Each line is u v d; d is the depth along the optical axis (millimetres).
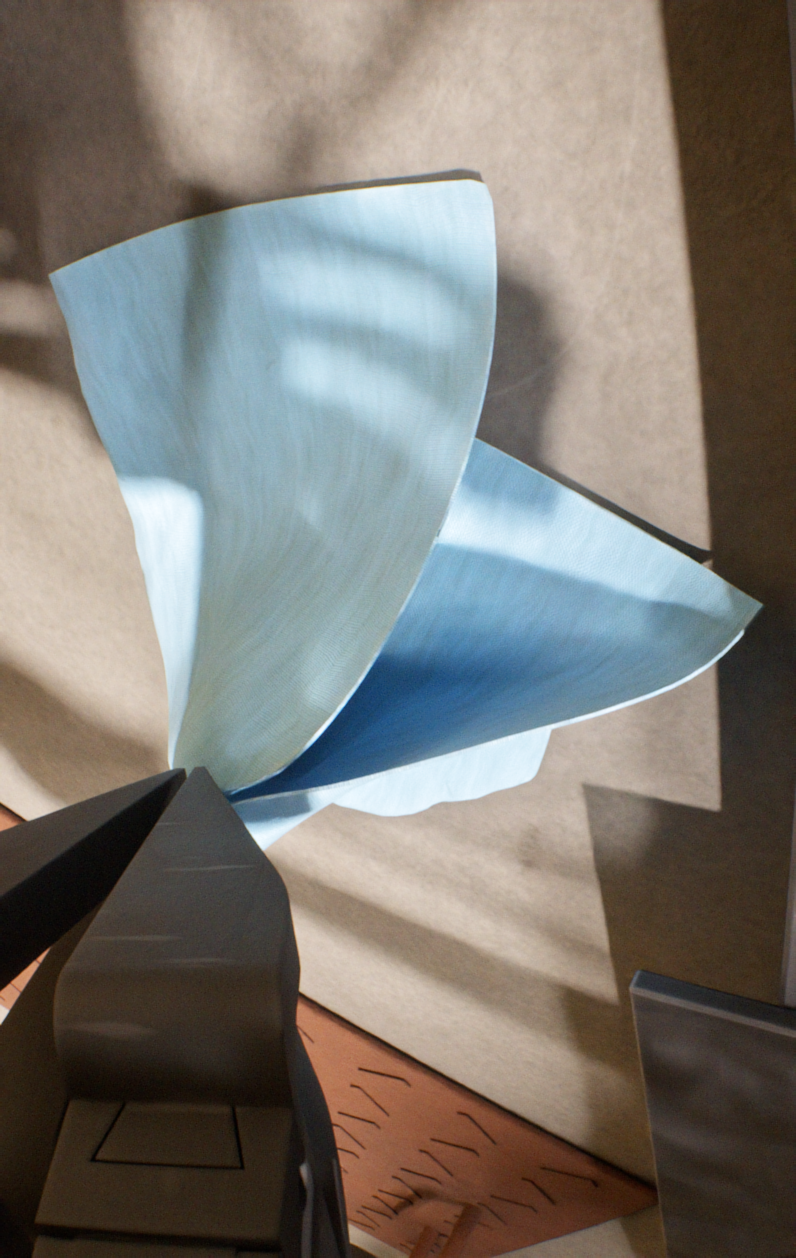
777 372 135
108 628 270
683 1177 266
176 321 167
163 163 147
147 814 129
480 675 184
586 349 146
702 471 155
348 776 162
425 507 148
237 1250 64
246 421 178
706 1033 196
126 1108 72
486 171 129
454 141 127
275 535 184
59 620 279
